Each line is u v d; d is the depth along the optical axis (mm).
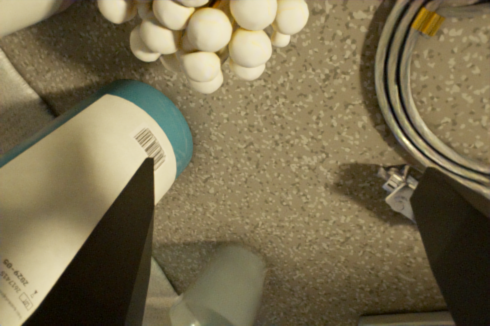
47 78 339
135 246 59
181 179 341
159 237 395
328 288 343
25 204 203
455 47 212
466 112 227
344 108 253
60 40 312
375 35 224
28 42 325
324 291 347
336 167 278
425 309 314
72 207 216
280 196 310
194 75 192
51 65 329
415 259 293
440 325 301
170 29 184
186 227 372
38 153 227
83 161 231
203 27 168
